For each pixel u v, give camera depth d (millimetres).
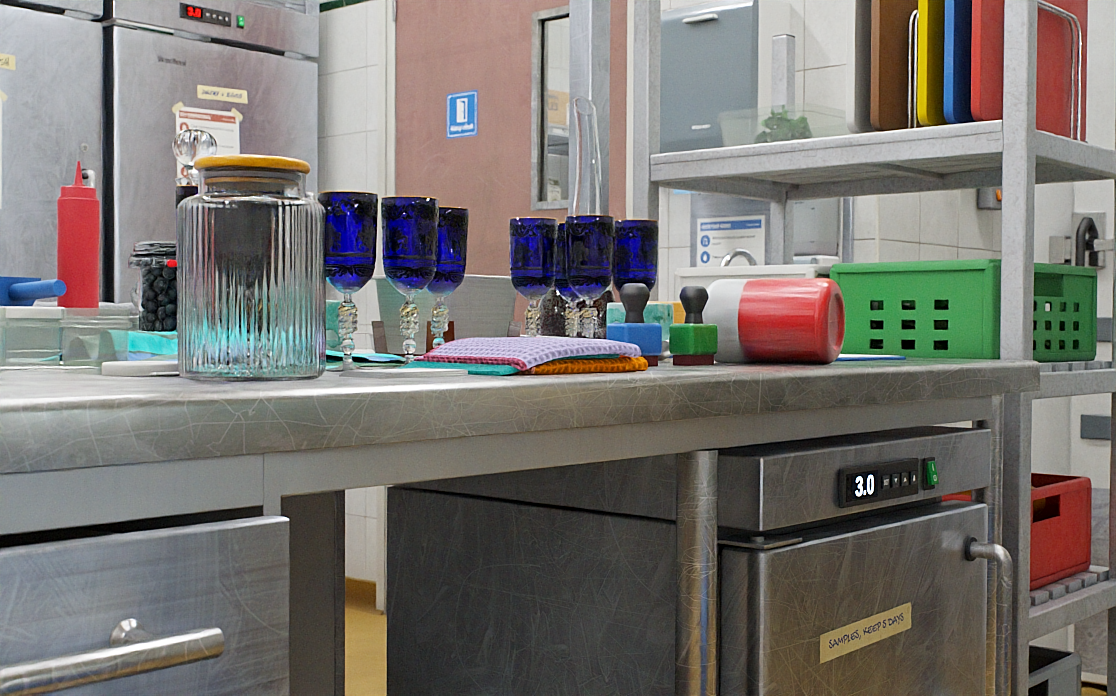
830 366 1457
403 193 4122
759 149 2148
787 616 1368
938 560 1616
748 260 3176
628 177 3531
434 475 1027
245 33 4034
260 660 843
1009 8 1868
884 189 2479
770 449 1413
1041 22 2089
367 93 4228
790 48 2617
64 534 974
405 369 1137
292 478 928
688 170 2244
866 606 1488
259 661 842
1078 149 2008
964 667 1674
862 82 2077
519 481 1548
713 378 1234
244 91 4035
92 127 3674
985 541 1712
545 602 1524
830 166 2068
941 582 1623
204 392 840
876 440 1532
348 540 4319
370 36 4215
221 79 3976
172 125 3857
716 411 1237
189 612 804
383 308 1632
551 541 1516
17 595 725
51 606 739
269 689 848
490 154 3872
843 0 3107
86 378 1033
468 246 3937
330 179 4355
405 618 1682
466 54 3931
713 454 1286
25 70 3531
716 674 1391
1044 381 1931
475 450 1059
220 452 841
